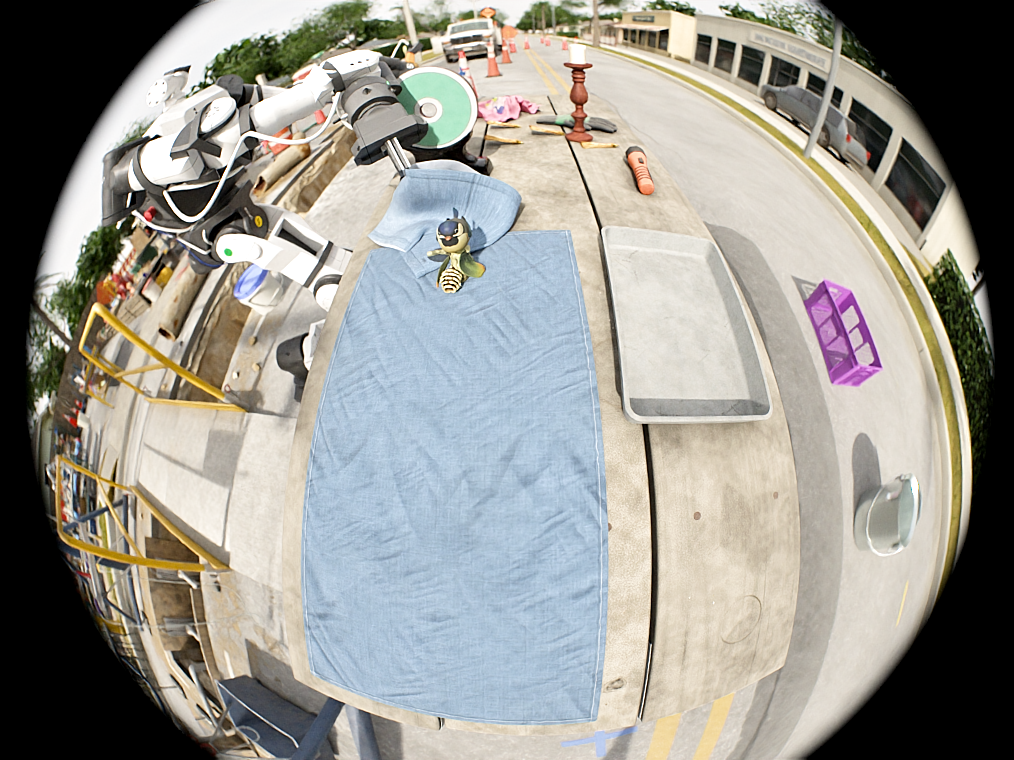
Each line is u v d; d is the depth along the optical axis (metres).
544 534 0.275
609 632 0.220
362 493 0.305
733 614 0.199
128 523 0.811
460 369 0.362
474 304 0.404
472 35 6.006
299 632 0.222
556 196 0.507
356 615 0.240
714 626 0.198
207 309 1.906
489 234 0.447
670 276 0.396
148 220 0.239
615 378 0.341
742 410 0.300
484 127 0.728
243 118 0.188
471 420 0.334
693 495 0.272
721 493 0.267
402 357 0.378
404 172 0.358
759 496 0.256
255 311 1.639
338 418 0.349
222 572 0.815
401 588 0.256
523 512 0.287
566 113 0.759
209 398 1.936
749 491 0.261
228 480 1.051
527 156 0.598
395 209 0.480
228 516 0.965
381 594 0.253
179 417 1.260
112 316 0.374
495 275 0.423
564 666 0.206
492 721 0.173
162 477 1.059
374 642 0.224
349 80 0.272
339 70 0.236
